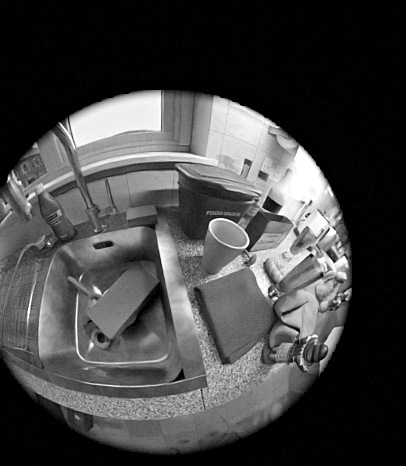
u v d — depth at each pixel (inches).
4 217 6.48
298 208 15.89
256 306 8.48
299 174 8.12
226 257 7.61
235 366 6.52
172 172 11.55
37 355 5.48
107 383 5.89
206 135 7.30
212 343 7.65
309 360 2.30
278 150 6.11
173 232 13.18
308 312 7.32
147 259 18.88
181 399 5.39
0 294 7.02
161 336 13.64
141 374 8.15
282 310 6.63
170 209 15.68
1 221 6.14
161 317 14.86
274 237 10.16
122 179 11.21
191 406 4.99
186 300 9.24
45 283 9.48
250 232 10.79
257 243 10.64
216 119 4.88
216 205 8.31
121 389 5.55
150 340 13.34
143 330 13.95
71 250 13.60
